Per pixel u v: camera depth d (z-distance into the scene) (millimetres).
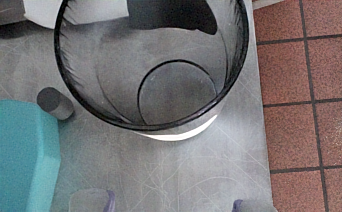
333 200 1226
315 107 1274
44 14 387
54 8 393
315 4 1321
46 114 360
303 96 1279
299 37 1310
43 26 403
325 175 1239
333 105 1268
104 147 380
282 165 1252
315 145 1254
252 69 381
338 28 1304
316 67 1290
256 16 1329
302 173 1244
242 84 380
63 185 378
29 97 393
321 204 1226
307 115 1270
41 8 388
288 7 1326
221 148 372
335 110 1265
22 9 381
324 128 1260
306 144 1256
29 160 340
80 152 381
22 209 334
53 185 370
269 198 363
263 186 365
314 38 1307
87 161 379
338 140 1251
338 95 1272
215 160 371
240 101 378
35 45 400
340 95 1271
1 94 395
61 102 354
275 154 1259
